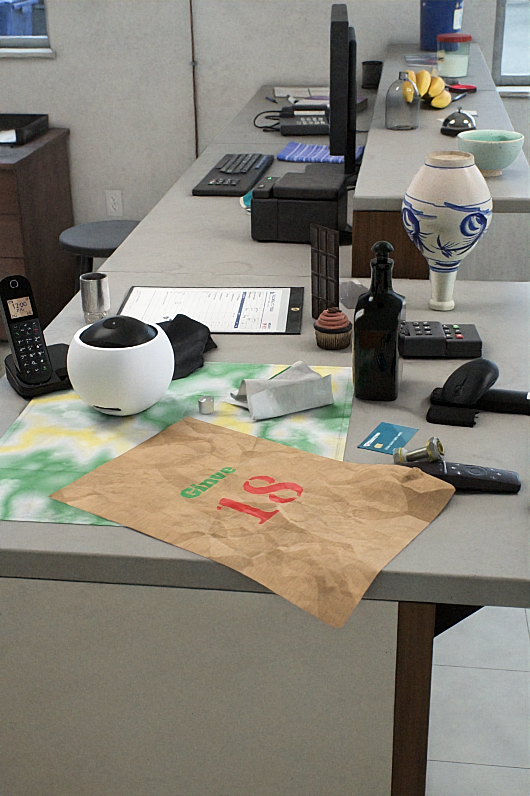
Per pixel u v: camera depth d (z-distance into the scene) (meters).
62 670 1.278
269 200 2.293
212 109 4.518
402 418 1.514
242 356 1.736
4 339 4.313
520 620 2.612
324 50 4.364
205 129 4.556
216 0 4.341
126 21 4.420
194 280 2.100
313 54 4.376
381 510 1.278
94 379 1.465
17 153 4.149
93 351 1.462
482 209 1.805
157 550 1.210
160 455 1.417
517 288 2.023
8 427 1.508
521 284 2.044
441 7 3.957
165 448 1.435
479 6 4.223
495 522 1.254
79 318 1.912
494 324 1.850
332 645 1.213
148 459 1.407
